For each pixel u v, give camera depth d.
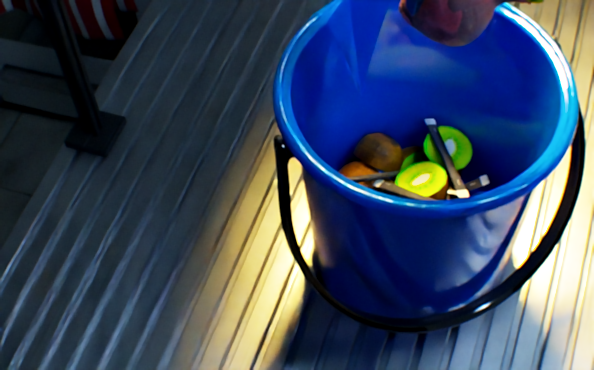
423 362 0.933
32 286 1.025
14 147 2.054
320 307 0.978
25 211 1.073
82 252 1.035
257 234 1.037
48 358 0.971
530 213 1.033
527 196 0.800
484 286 0.909
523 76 0.874
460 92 0.962
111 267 1.021
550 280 0.981
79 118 1.101
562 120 0.773
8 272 1.028
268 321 0.972
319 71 0.891
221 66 1.193
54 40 0.990
